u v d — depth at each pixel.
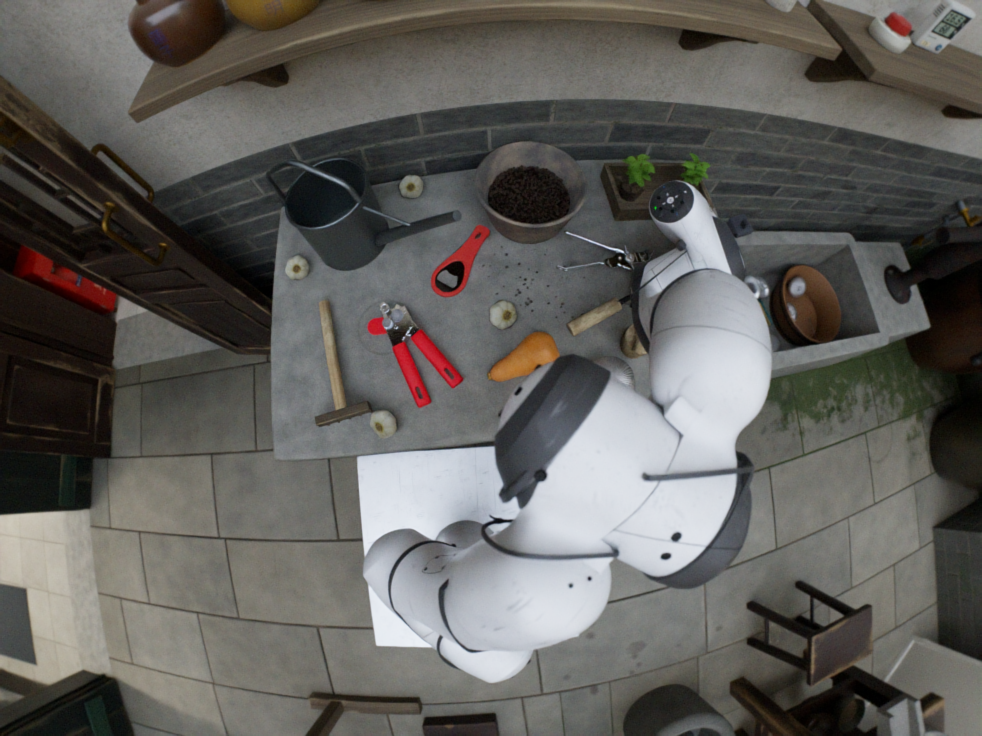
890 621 1.131
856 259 1.100
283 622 1.273
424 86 0.581
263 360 1.531
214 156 0.609
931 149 0.658
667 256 0.542
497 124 0.696
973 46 0.355
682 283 0.334
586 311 0.720
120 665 1.170
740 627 1.212
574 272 0.739
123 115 0.437
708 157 0.812
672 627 1.237
